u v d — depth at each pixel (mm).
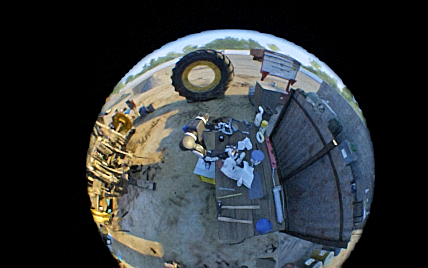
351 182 1412
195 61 1258
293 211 1229
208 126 958
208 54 1115
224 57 1264
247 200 870
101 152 647
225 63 1451
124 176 1251
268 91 1708
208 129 975
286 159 1419
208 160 839
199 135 755
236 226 790
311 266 774
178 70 1370
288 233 1176
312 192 870
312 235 746
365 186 860
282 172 1596
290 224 1269
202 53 1052
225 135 1107
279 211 782
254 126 1172
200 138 791
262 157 896
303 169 998
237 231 775
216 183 918
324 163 692
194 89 2199
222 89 2281
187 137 657
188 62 1227
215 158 803
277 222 798
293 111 1023
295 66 1365
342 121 1535
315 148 796
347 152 1416
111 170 971
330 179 615
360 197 898
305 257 1157
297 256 1257
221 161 987
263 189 906
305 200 999
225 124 909
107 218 712
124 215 1270
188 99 2496
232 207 823
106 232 898
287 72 1727
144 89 4116
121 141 1479
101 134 597
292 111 1038
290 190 1358
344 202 416
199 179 1663
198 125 682
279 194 845
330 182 617
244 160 1002
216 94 2437
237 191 897
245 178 923
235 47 16974
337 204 496
